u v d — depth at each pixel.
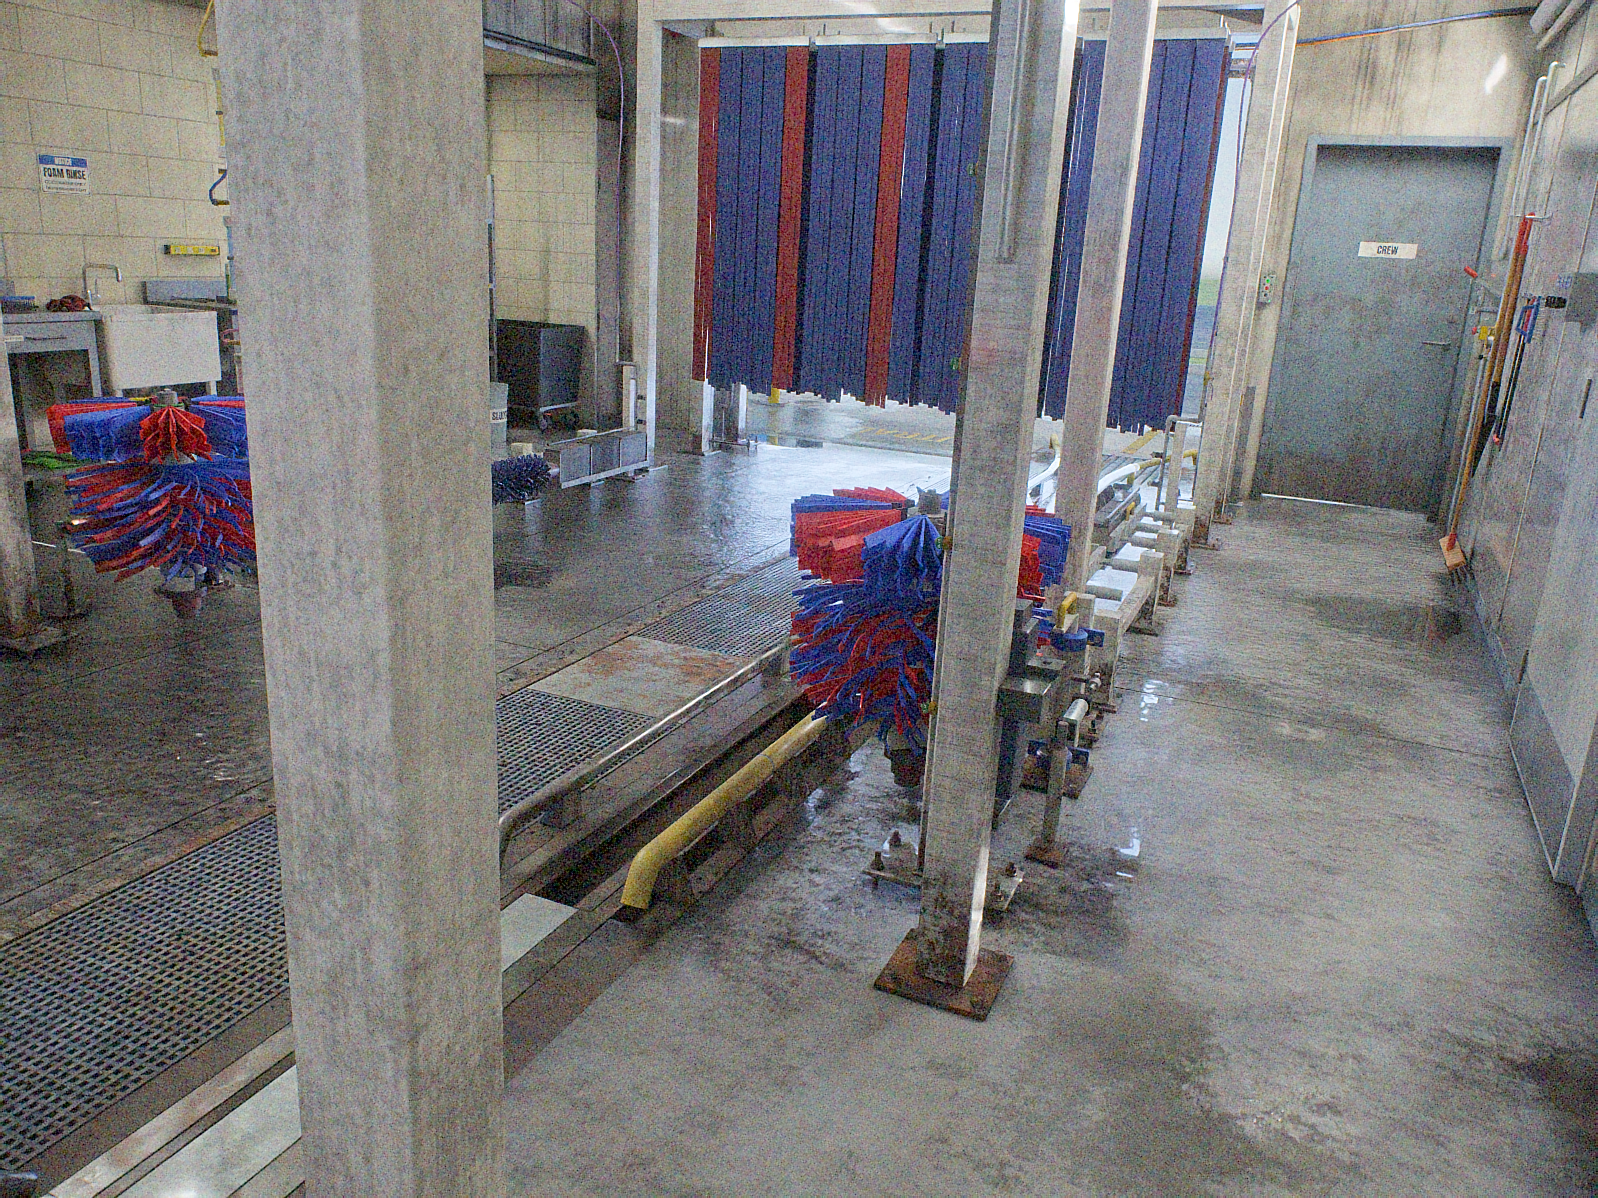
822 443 8.615
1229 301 5.745
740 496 6.666
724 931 2.451
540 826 2.846
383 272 0.625
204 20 4.134
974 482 2.036
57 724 3.263
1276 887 2.743
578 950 2.362
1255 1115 2.000
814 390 6.974
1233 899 2.681
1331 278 7.094
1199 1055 2.144
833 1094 1.996
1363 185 6.915
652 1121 1.913
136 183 6.216
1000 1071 2.074
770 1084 2.012
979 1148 1.893
